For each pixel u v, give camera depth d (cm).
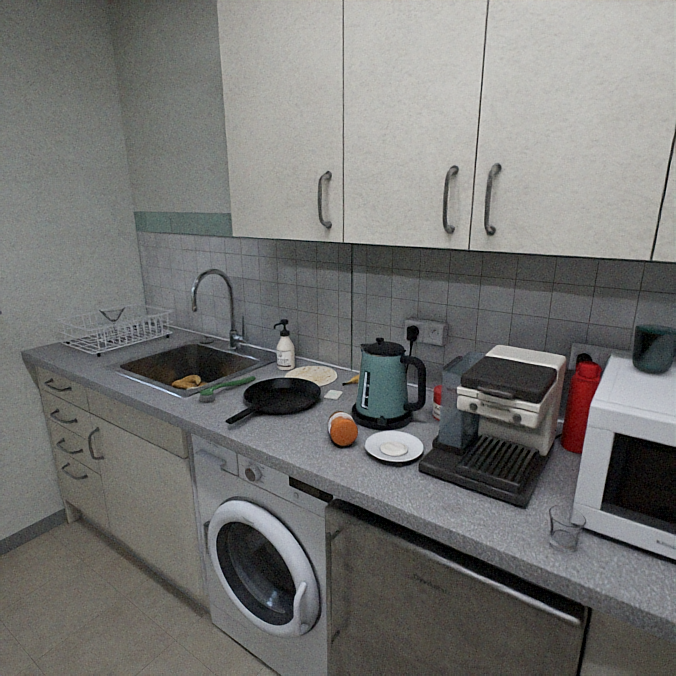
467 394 97.9
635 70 79.6
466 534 88.6
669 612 71.7
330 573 105.0
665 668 76.4
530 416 91.1
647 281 112.7
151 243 227.6
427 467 106.6
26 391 204.2
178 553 167.0
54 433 208.9
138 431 162.4
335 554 108.4
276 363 181.7
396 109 105.9
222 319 209.9
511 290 132.1
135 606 180.2
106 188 218.2
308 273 174.2
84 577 194.2
